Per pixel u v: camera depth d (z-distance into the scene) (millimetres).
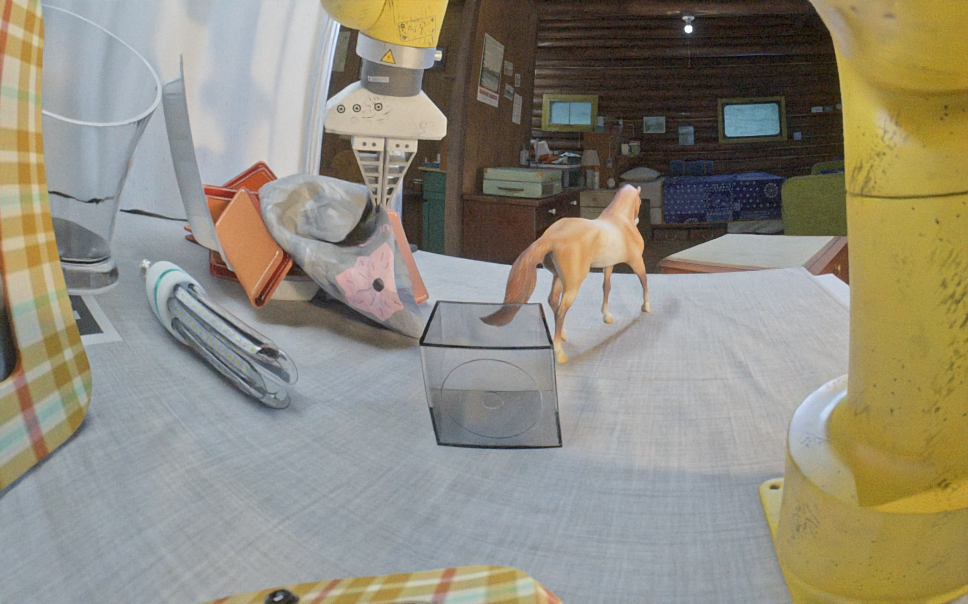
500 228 1908
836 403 119
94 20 150
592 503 107
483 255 1850
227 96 418
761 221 4243
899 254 100
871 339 99
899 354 88
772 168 5888
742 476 133
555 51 5604
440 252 2384
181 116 189
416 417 148
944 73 84
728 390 233
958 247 89
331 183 300
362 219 320
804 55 6495
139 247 112
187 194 173
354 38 3322
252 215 228
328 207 277
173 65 309
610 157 4451
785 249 1024
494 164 2420
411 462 102
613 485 124
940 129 107
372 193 328
